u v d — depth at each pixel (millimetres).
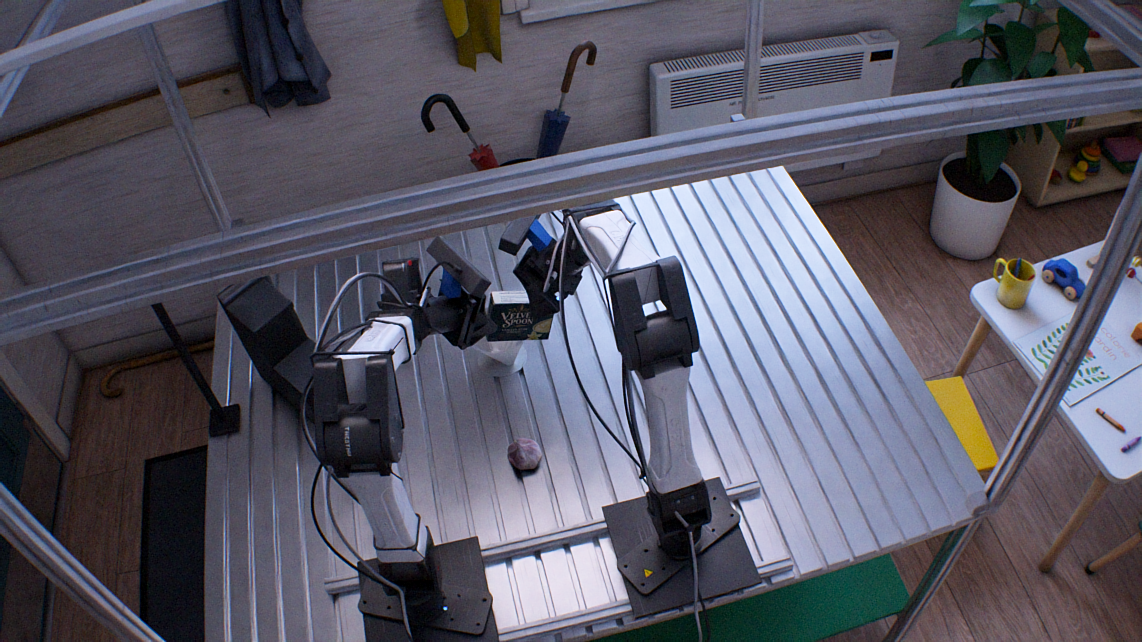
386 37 2092
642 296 1066
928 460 1350
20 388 2134
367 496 1005
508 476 1399
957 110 640
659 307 1635
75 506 2225
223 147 2190
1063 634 1760
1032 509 2007
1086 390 1681
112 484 2275
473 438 1457
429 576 1127
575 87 2342
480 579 1245
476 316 1313
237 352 1637
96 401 2503
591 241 1171
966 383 2308
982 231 2536
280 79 1982
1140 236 835
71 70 1887
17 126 1940
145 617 1975
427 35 2118
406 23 2078
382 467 963
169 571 2066
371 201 603
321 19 2007
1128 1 2509
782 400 1462
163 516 2187
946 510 1294
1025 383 2286
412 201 610
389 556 1097
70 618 1971
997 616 1822
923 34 2462
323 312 1695
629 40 2271
